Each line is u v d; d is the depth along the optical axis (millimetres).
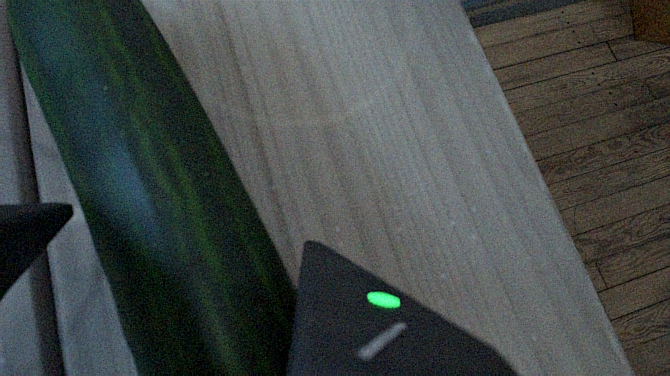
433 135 133
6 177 118
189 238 79
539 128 1028
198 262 78
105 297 111
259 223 94
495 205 128
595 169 1009
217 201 85
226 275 78
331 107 133
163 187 82
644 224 979
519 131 136
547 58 1089
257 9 141
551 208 129
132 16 96
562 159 1009
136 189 82
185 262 78
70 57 90
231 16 139
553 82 1070
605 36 1124
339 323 52
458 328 57
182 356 74
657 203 997
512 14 1114
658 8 1053
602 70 1092
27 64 99
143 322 79
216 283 77
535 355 116
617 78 1089
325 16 142
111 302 111
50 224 88
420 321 58
